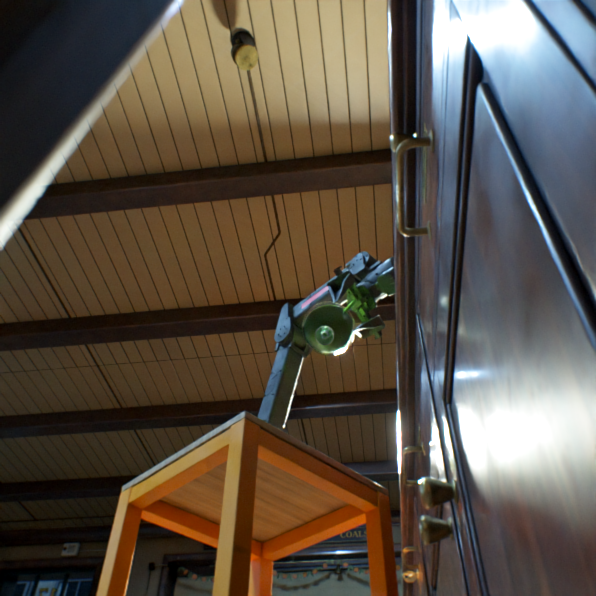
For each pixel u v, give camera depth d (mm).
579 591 255
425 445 877
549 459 282
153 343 4071
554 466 275
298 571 5687
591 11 185
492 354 388
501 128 326
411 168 692
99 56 105
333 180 3007
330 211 3293
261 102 2850
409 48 596
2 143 80
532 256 282
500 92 299
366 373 4285
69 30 96
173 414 4484
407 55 601
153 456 5088
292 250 3491
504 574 408
